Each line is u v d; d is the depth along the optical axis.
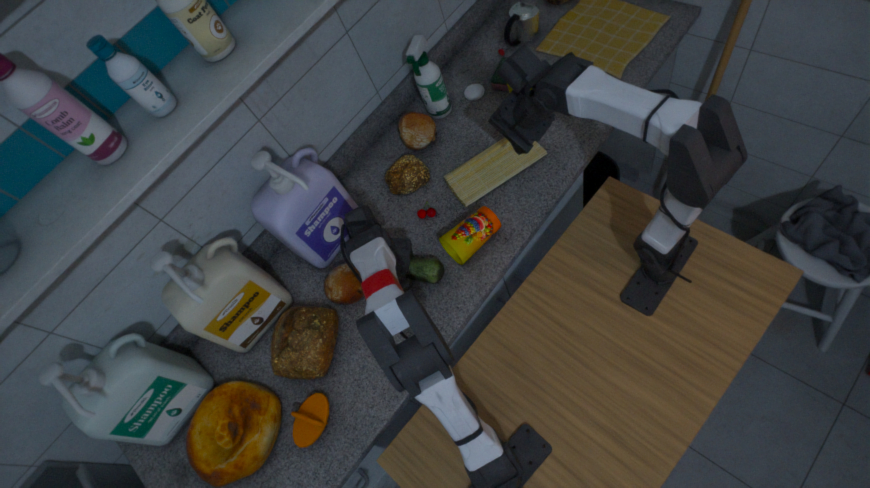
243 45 0.820
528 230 1.097
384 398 1.005
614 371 0.922
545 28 1.382
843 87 1.204
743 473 1.509
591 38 1.312
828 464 1.463
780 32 1.196
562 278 1.036
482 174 1.194
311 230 1.084
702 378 0.876
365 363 1.053
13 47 0.691
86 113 0.706
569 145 1.174
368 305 0.682
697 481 1.531
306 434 0.987
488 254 1.096
